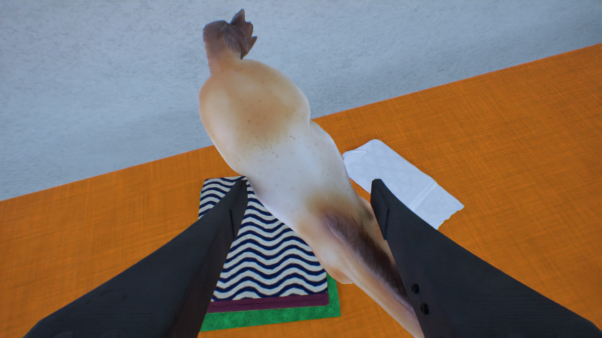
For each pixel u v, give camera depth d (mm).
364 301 330
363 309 326
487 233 359
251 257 352
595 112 437
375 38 584
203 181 417
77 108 544
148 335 62
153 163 437
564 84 466
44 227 396
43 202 415
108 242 381
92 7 408
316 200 130
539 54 771
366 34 570
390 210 113
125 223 392
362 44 589
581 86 462
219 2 447
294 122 125
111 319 65
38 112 530
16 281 363
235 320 322
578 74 474
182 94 579
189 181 418
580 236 351
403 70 687
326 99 705
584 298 319
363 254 118
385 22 557
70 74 484
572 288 324
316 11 501
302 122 127
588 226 356
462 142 424
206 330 319
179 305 71
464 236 359
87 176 721
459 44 661
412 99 469
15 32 410
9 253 381
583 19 697
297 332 319
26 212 409
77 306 69
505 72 485
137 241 379
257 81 127
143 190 415
